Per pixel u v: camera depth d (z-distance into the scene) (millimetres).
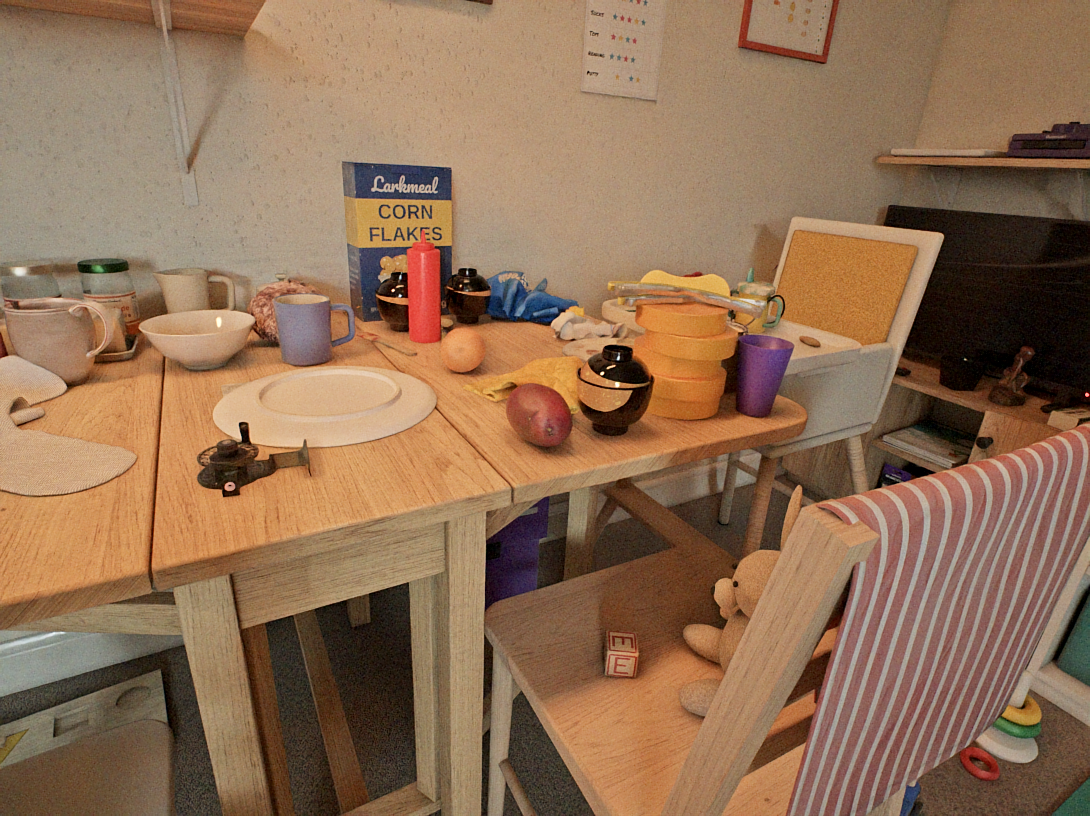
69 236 1011
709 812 477
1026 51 1702
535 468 641
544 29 1274
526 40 1264
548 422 645
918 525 375
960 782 1131
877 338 1278
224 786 620
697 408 788
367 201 1091
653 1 1366
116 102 980
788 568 366
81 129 971
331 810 1024
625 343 1030
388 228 1129
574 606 869
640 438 728
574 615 851
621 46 1366
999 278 1692
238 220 1123
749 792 620
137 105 994
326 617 1449
